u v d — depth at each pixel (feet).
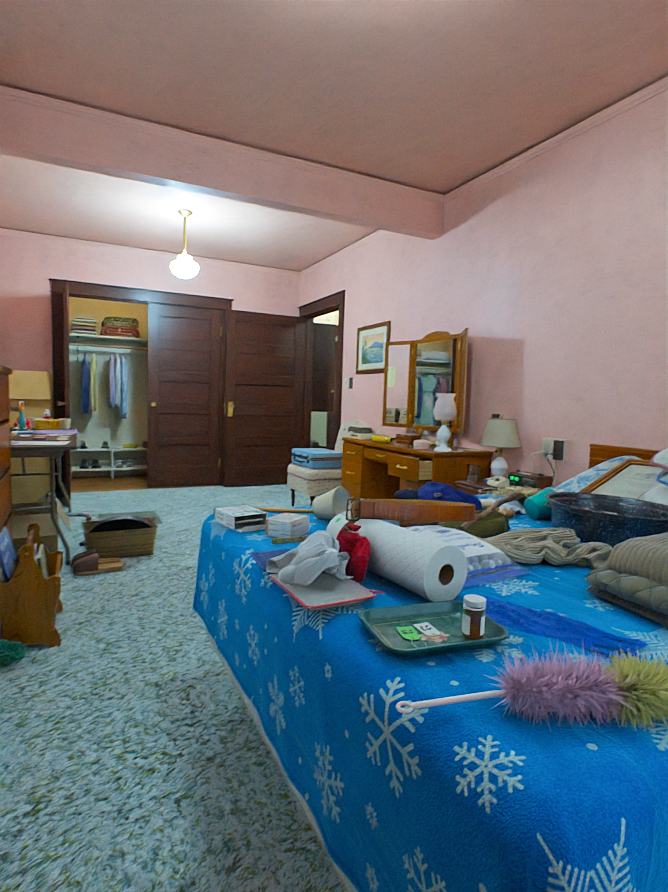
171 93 8.876
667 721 2.245
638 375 8.460
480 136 9.987
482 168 11.337
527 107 8.969
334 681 2.912
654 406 8.231
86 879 3.721
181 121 9.773
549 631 3.073
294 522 4.991
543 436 10.189
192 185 10.276
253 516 5.511
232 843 4.045
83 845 3.983
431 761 2.139
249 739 5.276
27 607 6.821
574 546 4.564
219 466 20.130
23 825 4.159
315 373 22.272
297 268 20.512
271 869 3.831
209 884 3.698
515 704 2.203
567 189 9.638
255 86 8.603
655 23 6.929
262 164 10.802
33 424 14.135
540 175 10.190
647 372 8.326
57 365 17.389
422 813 2.163
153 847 3.987
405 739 2.299
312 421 33.153
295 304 20.938
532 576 4.116
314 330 22.093
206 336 19.549
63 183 12.850
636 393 8.493
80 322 19.966
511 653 2.813
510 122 9.461
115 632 7.541
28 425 13.221
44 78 8.561
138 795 4.509
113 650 7.031
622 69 7.888
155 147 9.883
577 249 9.460
